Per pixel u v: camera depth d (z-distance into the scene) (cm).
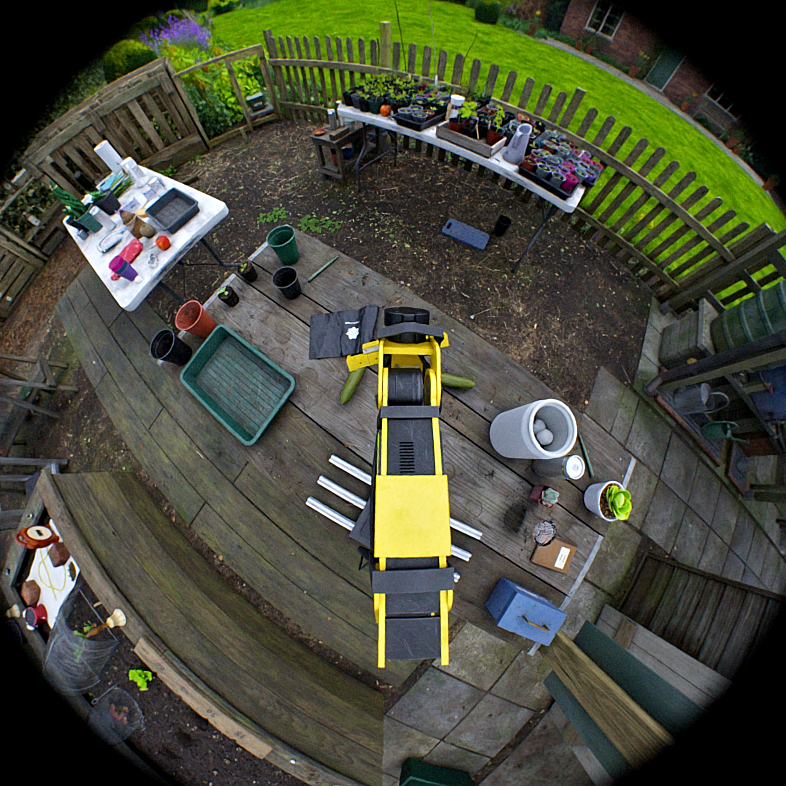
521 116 115.8
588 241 194.0
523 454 54.6
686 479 141.3
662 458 145.7
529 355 161.9
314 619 120.6
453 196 199.5
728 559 122.3
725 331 109.9
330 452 67.6
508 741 96.3
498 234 186.6
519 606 49.3
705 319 126.7
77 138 123.7
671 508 136.2
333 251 83.8
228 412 69.3
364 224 187.3
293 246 75.2
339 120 155.8
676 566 102.8
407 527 20.5
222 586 117.3
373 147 198.0
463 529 61.4
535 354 162.6
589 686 35.4
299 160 213.3
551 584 59.0
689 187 249.8
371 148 197.4
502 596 54.0
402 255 179.8
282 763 51.8
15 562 61.8
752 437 130.3
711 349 120.4
